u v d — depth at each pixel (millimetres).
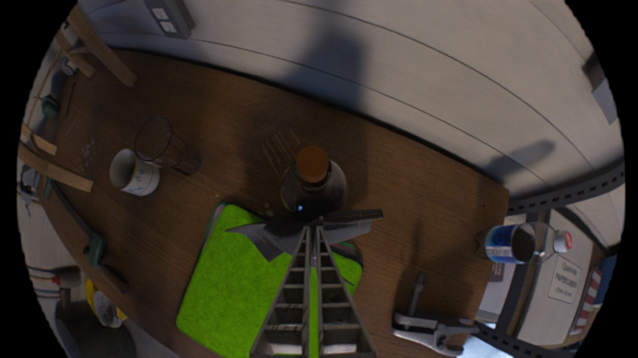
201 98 480
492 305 687
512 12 149
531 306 328
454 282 404
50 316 469
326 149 457
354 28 284
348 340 104
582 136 209
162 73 498
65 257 783
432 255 416
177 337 370
